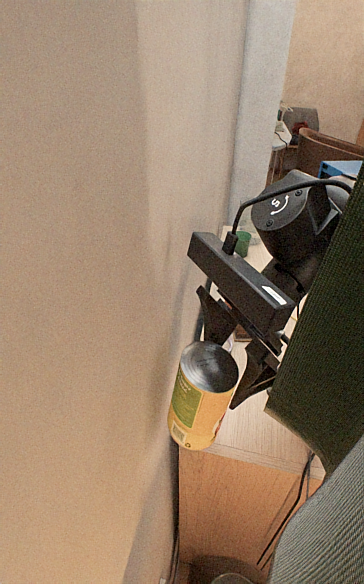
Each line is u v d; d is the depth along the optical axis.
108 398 0.190
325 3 3.536
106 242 0.159
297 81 4.018
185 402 0.311
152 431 0.347
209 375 0.308
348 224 0.153
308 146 3.030
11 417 0.101
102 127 0.139
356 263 0.160
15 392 0.101
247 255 1.011
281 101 4.088
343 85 3.940
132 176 0.185
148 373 0.292
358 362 0.186
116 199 0.165
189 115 0.338
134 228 0.200
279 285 0.295
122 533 0.267
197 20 0.319
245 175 1.827
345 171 1.528
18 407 0.104
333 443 0.226
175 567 0.893
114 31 0.140
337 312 0.181
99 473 0.191
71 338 0.134
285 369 0.232
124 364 0.214
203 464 0.512
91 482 0.179
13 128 0.087
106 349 0.177
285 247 0.262
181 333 0.490
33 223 0.100
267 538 0.657
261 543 0.685
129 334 0.217
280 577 0.162
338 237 0.159
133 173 0.186
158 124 0.226
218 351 0.345
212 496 0.586
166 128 0.249
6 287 0.091
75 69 0.113
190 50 0.303
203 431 0.323
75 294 0.133
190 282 0.525
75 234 0.127
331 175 1.616
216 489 0.562
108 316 0.174
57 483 0.138
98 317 0.160
